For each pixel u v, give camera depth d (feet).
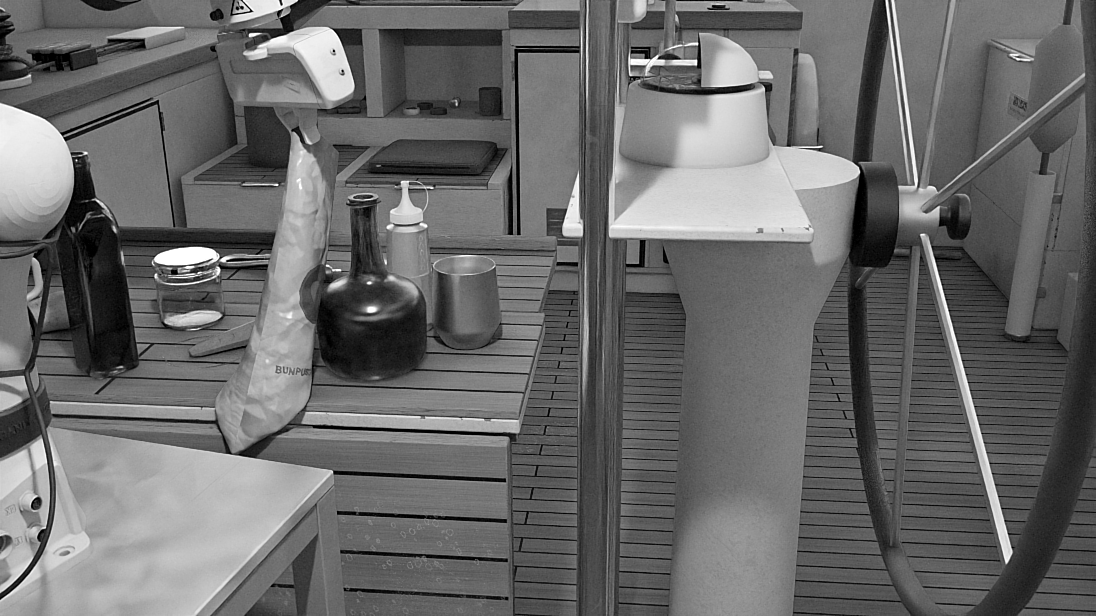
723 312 3.893
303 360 3.895
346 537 4.005
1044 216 10.216
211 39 12.381
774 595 4.349
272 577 3.106
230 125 12.815
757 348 3.944
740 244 3.703
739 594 4.305
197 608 2.743
